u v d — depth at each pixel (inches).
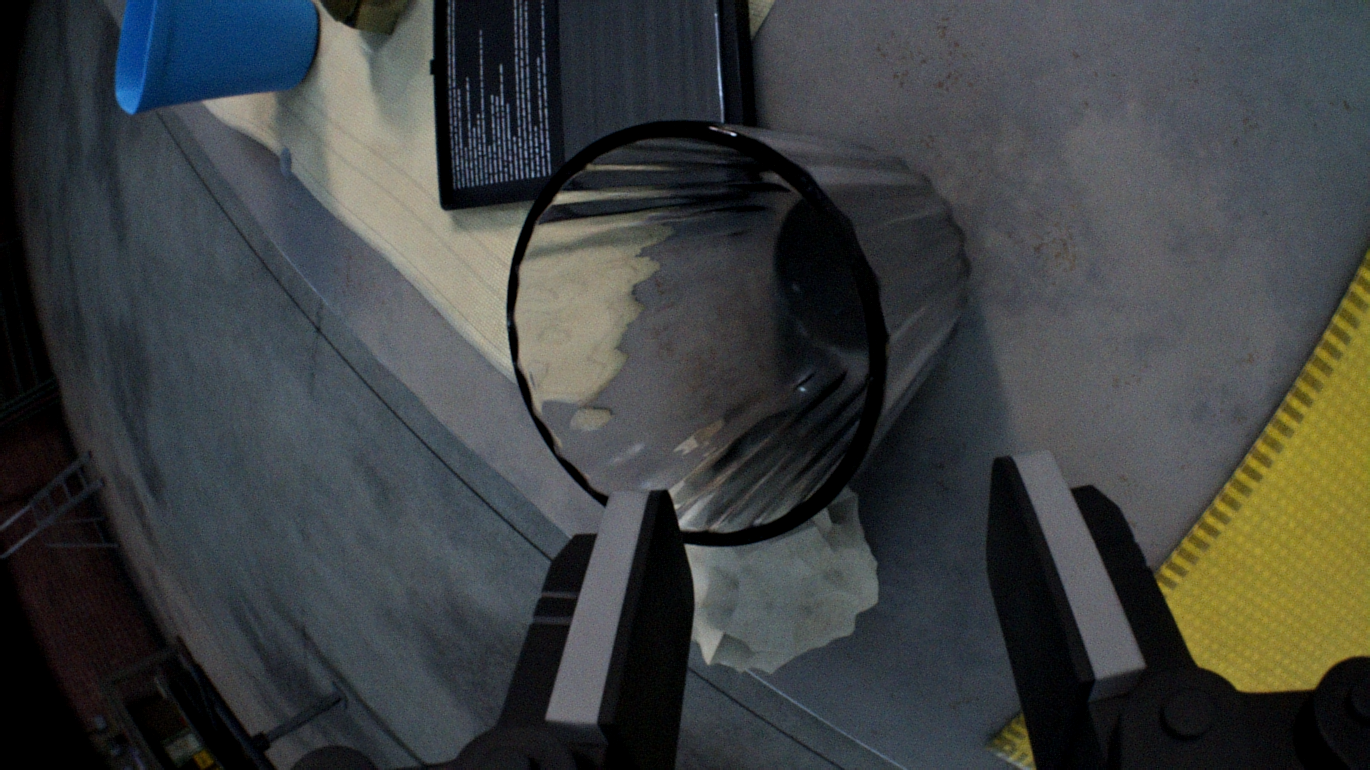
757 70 7.88
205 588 101.84
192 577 105.48
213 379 76.85
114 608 139.76
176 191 75.60
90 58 101.48
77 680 109.84
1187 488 6.64
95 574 143.30
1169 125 6.19
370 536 63.58
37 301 180.95
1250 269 6.05
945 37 6.97
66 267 129.94
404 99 10.32
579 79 8.23
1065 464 7.20
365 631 69.43
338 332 59.32
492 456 10.72
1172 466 6.69
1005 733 7.81
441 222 10.32
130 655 131.70
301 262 12.40
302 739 96.15
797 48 7.64
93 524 156.57
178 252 77.48
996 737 7.96
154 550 120.89
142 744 100.16
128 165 87.25
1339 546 5.76
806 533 6.50
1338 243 5.56
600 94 8.14
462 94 9.65
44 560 130.10
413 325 11.03
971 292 7.34
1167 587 6.72
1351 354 5.53
